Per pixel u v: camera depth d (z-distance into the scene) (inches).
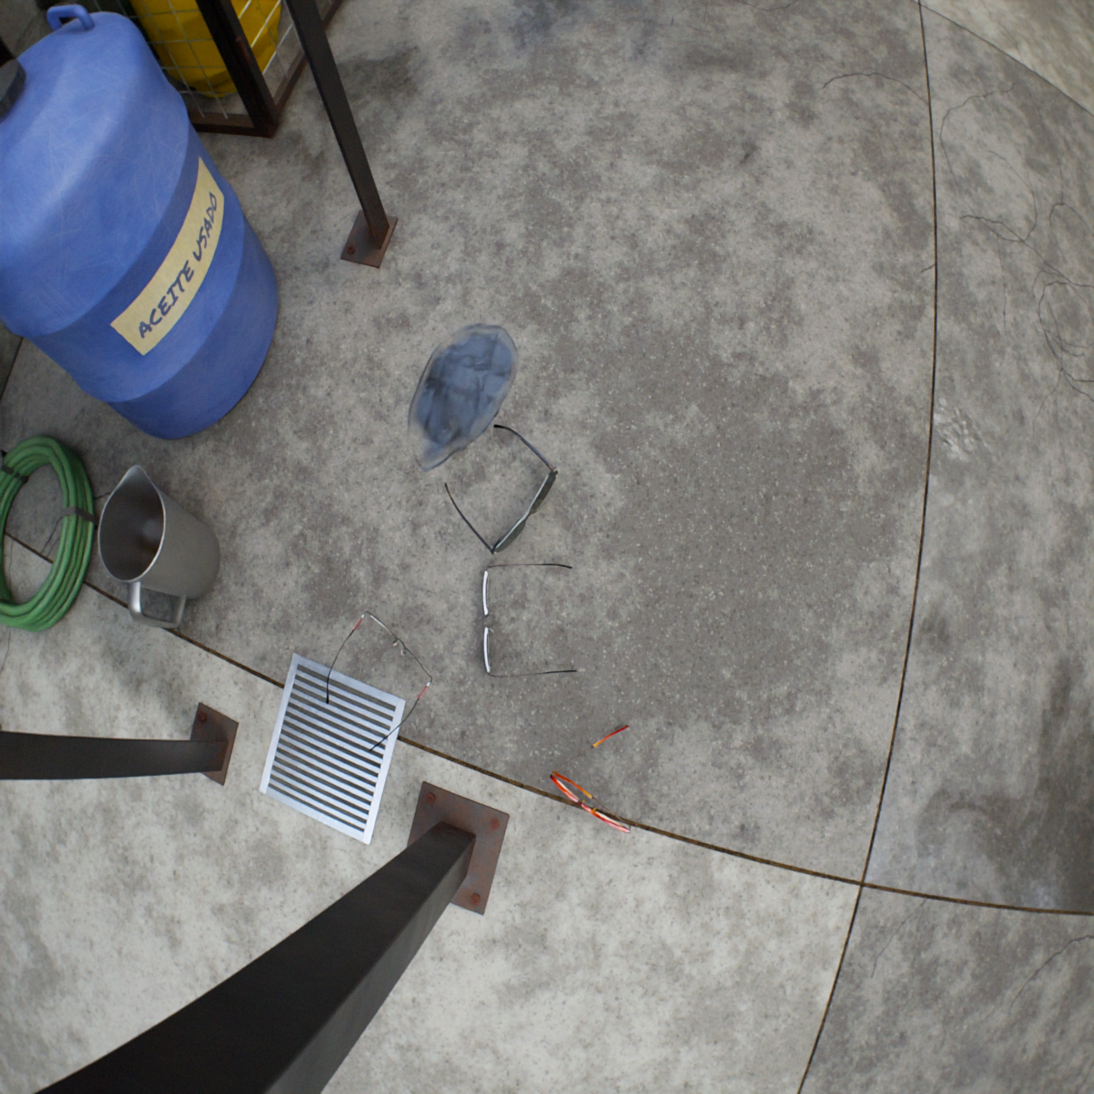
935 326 43.60
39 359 46.35
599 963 35.85
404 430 43.24
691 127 47.72
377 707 39.44
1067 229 45.43
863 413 42.30
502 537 39.46
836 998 34.38
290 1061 10.08
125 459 43.84
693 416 42.67
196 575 38.92
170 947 36.42
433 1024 35.30
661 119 47.96
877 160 46.83
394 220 46.56
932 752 37.36
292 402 44.05
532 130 48.08
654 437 42.47
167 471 43.45
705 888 36.53
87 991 35.45
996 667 38.19
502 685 39.61
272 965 13.41
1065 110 48.81
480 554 41.33
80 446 44.31
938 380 42.63
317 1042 11.59
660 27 50.30
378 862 37.59
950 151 47.11
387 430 43.29
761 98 48.31
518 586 40.83
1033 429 41.58
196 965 36.17
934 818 36.43
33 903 36.84
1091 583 38.86
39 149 22.50
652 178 46.72
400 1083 34.42
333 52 51.24
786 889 36.21
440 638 40.34
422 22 51.45
